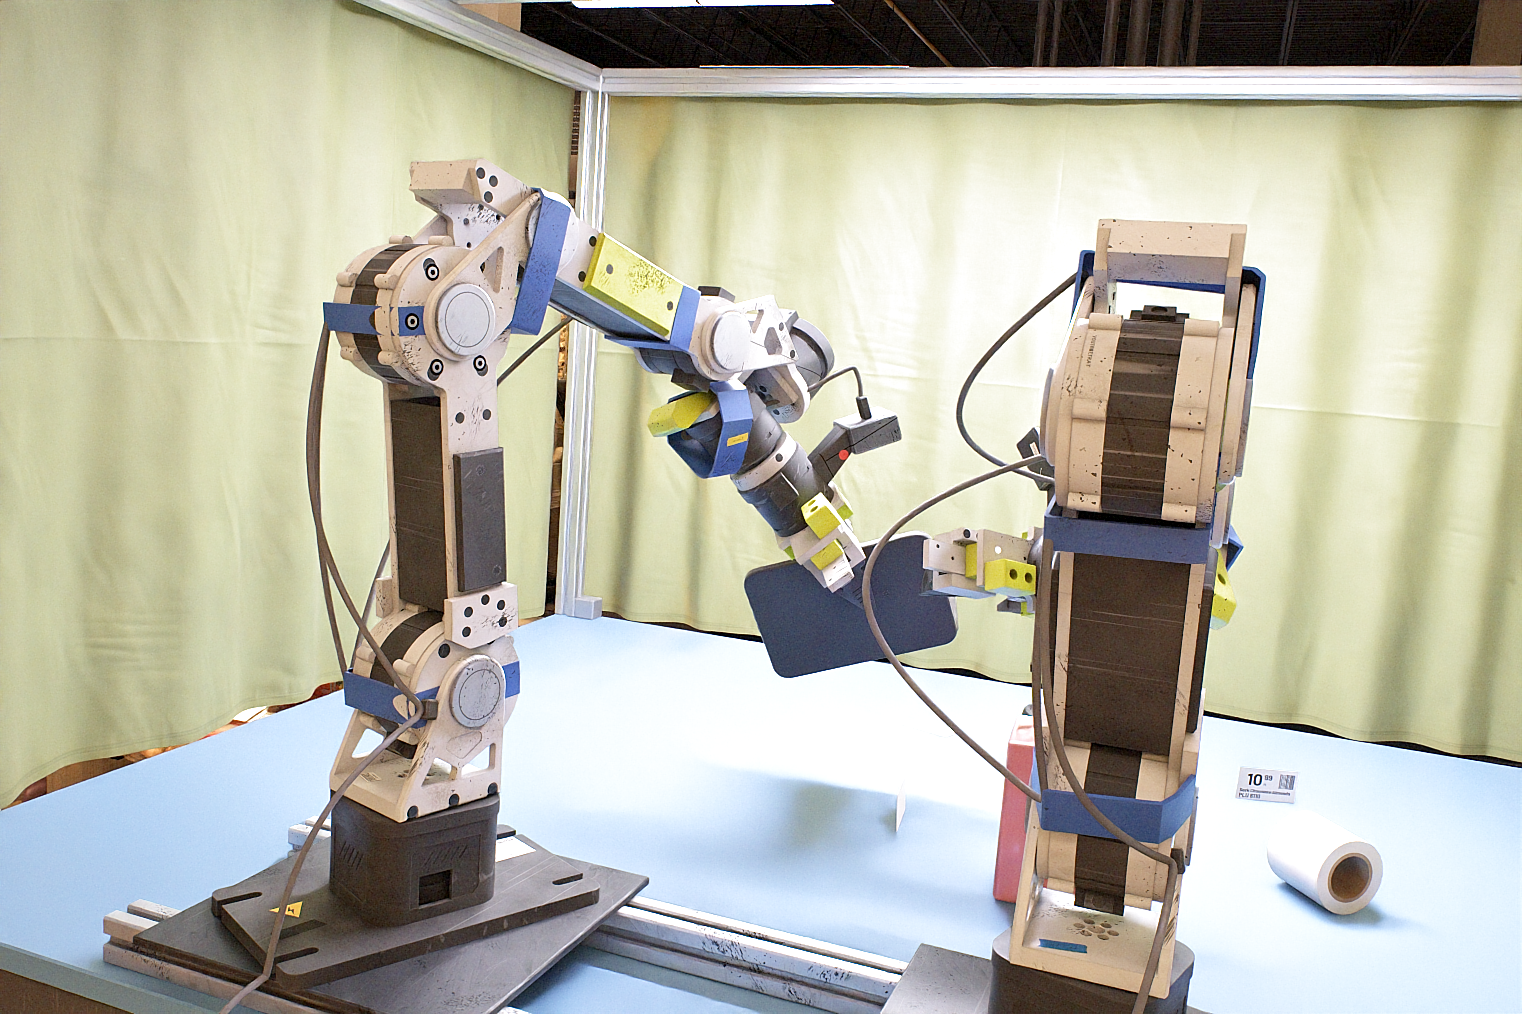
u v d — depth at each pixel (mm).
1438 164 1388
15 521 1002
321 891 809
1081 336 533
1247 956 913
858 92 1564
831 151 1639
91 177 1055
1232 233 558
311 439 742
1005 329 1589
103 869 919
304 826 945
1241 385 521
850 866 1018
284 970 711
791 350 983
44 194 1008
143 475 1125
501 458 780
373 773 807
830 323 1657
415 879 774
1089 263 627
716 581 1755
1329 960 916
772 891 963
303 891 807
